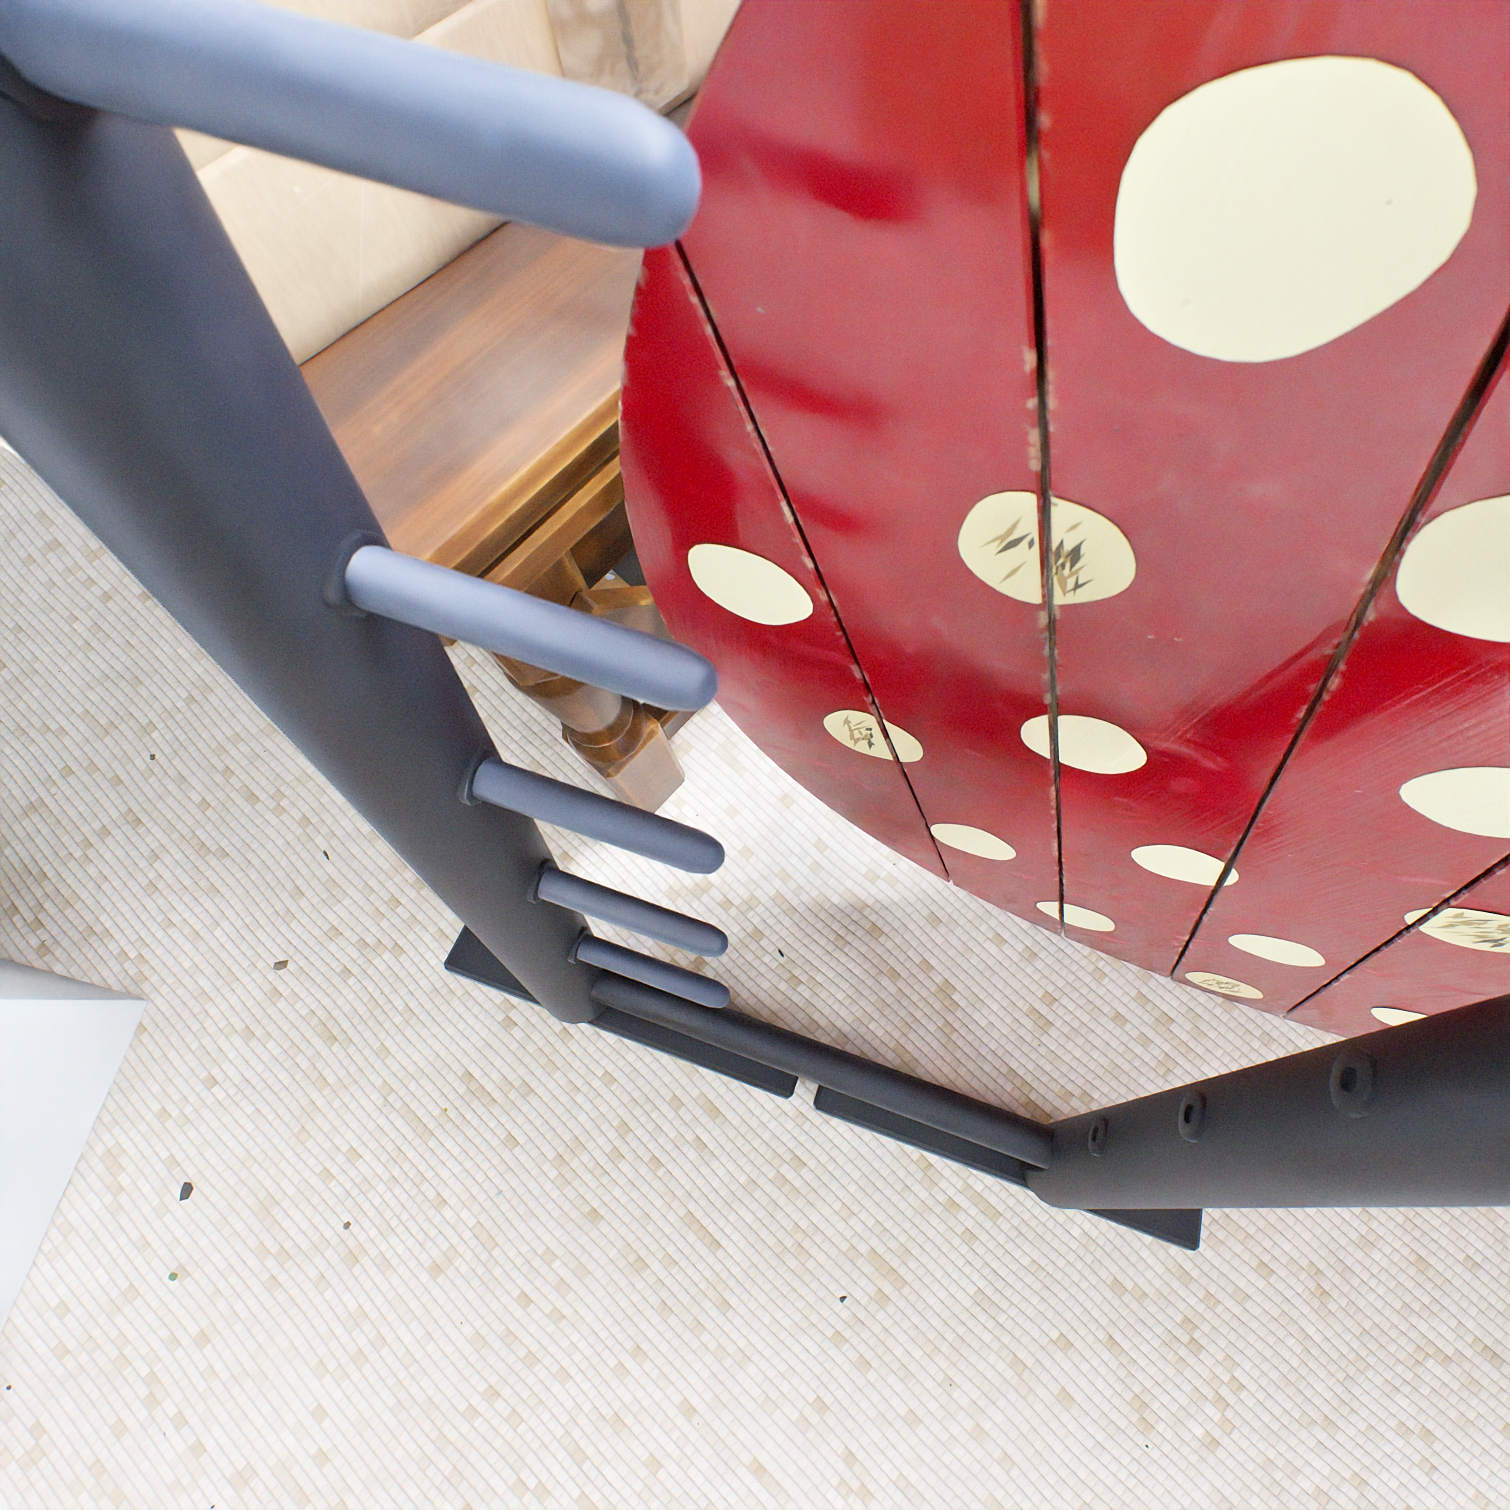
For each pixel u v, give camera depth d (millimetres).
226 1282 582
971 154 145
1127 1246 583
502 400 285
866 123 147
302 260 264
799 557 283
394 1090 616
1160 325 161
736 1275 580
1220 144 130
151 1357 570
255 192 242
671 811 672
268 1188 599
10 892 660
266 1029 629
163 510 161
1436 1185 244
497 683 704
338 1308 577
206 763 687
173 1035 628
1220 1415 555
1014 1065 616
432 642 248
